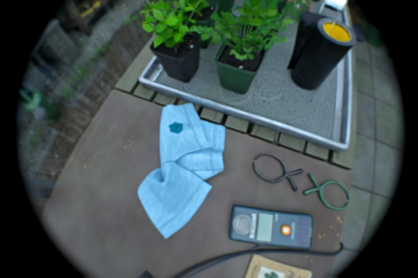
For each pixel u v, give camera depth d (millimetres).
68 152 1204
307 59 338
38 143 1237
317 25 288
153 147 367
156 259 285
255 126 379
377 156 1115
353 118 378
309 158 347
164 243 296
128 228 306
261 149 358
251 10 261
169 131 359
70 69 1530
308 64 342
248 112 358
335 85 405
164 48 362
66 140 1243
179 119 375
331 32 313
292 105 386
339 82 405
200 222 309
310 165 341
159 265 281
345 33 291
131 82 436
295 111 380
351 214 981
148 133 380
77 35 1734
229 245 292
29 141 1246
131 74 446
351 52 460
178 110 382
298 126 366
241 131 378
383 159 1103
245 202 320
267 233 276
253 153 355
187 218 308
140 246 294
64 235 298
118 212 318
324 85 406
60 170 1151
